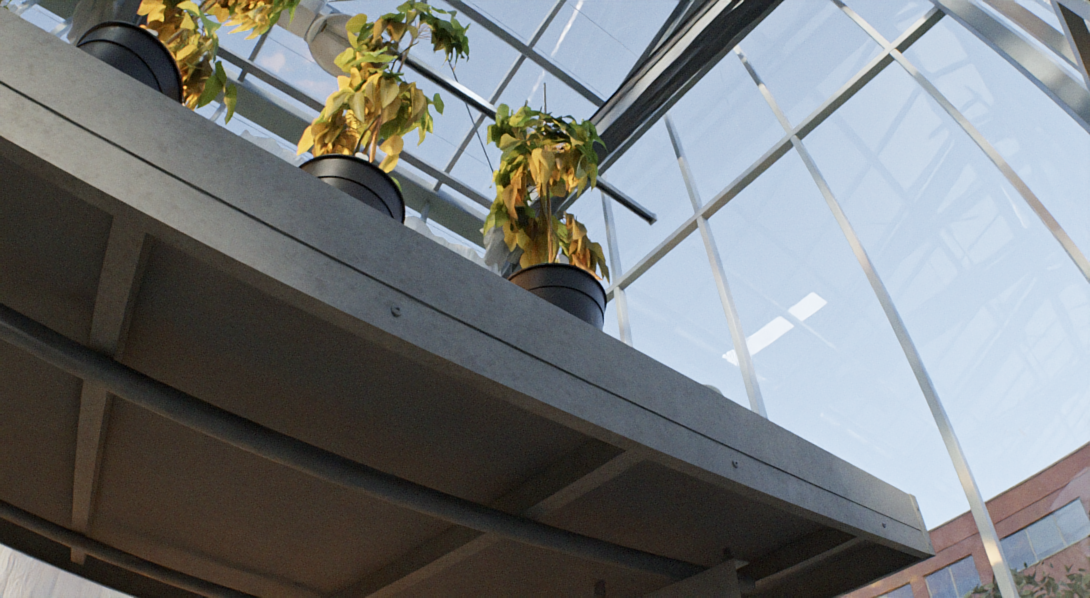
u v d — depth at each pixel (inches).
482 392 24.94
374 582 39.52
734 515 34.87
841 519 30.70
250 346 22.54
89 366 19.28
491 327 21.43
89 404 22.69
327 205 19.47
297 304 17.21
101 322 18.98
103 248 18.58
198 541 37.40
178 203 15.43
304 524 34.41
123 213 14.43
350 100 32.10
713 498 32.95
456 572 40.04
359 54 38.60
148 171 15.22
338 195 20.09
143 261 18.21
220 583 44.08
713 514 34.53
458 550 33.05
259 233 16.91
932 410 63.52
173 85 23.64
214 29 25.72
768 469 28.44
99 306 18.40
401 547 36.73
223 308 20.98
